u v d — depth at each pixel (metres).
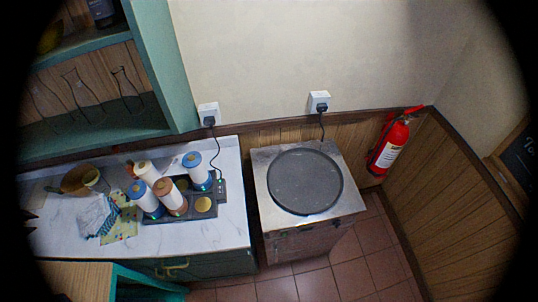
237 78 0.761
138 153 0.885
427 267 1.202
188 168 0.684
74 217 0.703
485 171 0.758
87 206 0.692
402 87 0.936
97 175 0.710
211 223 0.736
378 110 1.010
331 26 0.660
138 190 0.609
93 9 0.335
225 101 0.831
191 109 0.735
